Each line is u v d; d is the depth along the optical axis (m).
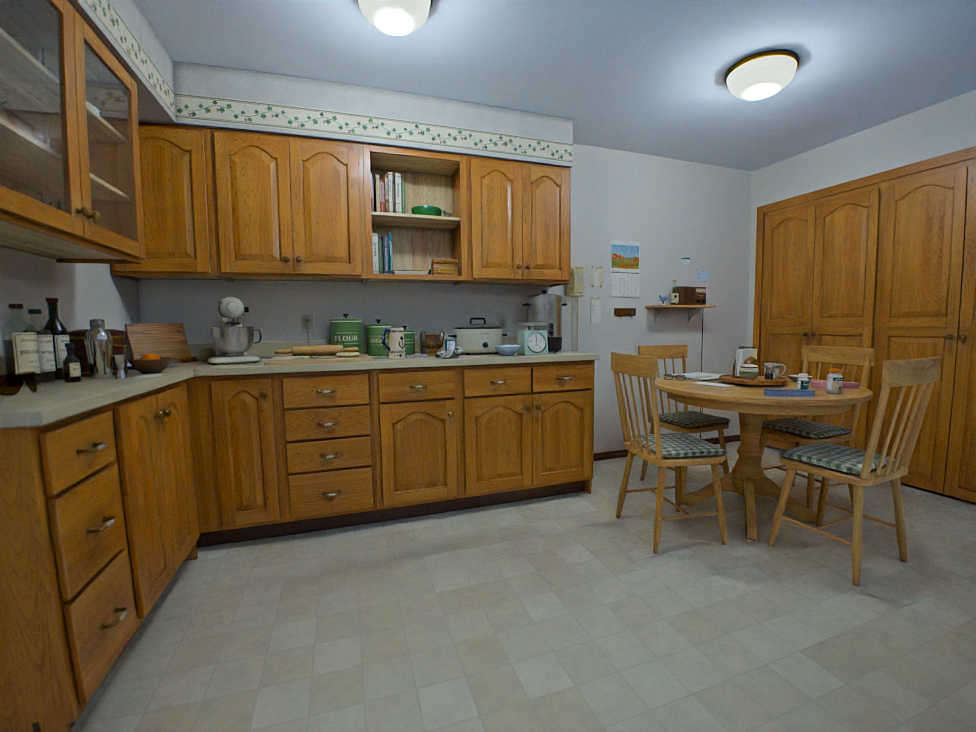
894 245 2.760
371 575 1.873
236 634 1.493
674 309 3.597
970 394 2.422
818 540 2.097
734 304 3.813
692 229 3.592
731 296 3.793
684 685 1.259
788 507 2.324
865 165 2.903
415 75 2.275
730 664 1.333
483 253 2.688
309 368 2.110
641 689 1.251
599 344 3.386
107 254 1.617
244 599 1.696
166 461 1.633
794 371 3.463
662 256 3.513
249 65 2.135
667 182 3.471
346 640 1.472
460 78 2.312
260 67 2.156
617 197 3.329
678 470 2.411
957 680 1.213
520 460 2.555
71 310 1.759
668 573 1.856
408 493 2.341
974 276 2.376
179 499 1.742
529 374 2.517
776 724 1.114
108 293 2.058
